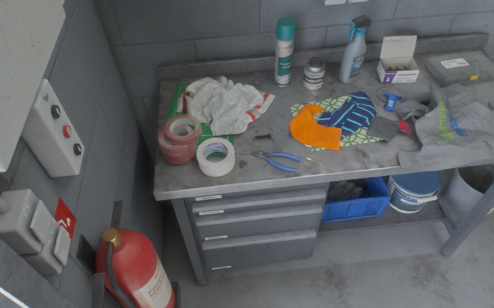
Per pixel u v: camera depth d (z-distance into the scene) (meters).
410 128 1.222
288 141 1.208
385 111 1.279
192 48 1.394
